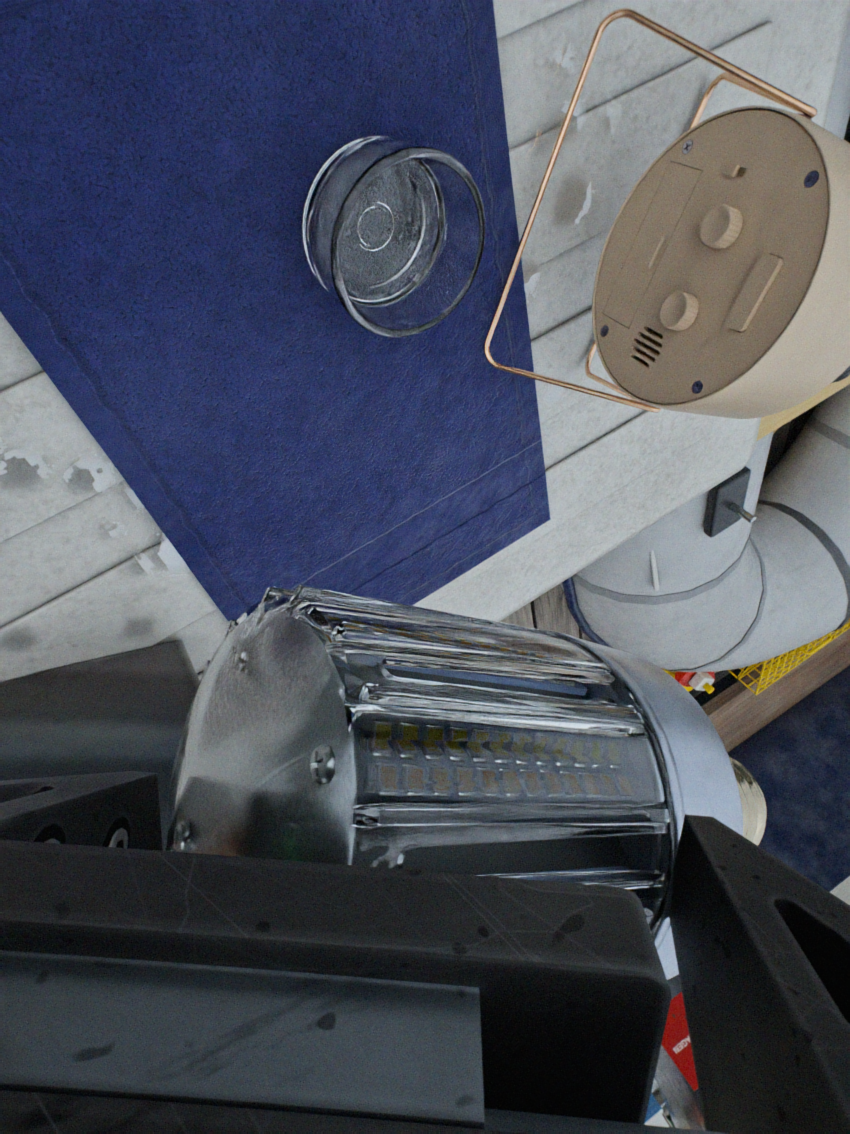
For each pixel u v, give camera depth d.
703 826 0.100
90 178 0.209
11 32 0.183
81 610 0.300
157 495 0.282
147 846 0.103
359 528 0.350
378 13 0.221
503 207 0.283
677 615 1.190
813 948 0.085
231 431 0.281
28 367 0.236
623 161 0.303
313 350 0.278
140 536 0.296
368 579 0.376
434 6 0.228
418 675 0.101
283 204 0.240
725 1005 0.086
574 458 0.407
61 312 0.226
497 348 0.325
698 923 0.095
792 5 0.303
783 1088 0.072
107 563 0.296
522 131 0.274
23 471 0.253
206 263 0.239
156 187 0.219
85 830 0.084
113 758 0.281
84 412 0.248
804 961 0.078
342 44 0.221
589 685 0.124
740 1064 0.081
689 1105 5.037
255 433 0.287
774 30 0.306
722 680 3.422
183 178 0.221
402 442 0.330
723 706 2.768
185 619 0.332
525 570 0.457
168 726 0.297
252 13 0.205
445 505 0.371
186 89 0.208
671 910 0.106
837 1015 0.071
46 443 0.251
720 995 0.087
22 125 0.194
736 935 0.084
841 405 1.483
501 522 0.404
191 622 0.335
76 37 0.189
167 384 0.257
